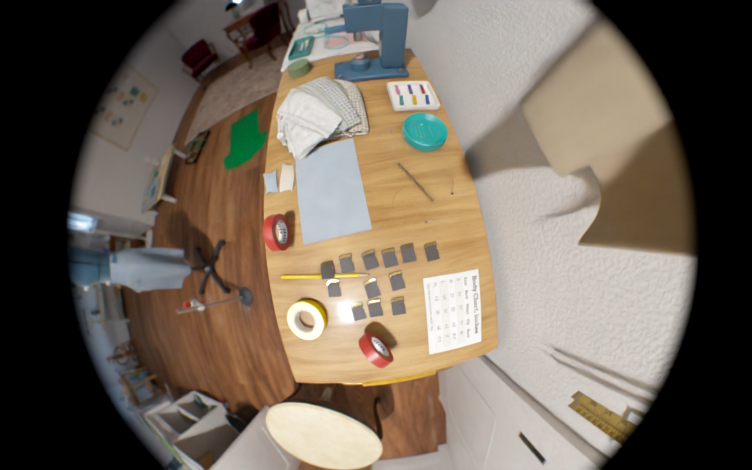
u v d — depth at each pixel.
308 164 0.332
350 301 0.303
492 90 0.209
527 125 0.173
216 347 1.051
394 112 0.348
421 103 0.349
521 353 0.241
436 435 0.971
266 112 1.313
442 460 0.758
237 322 1.090
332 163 0.331
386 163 0.332
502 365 0.300
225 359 1.040
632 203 0.053
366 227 0.317
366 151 0.335
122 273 0.263
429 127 0.328
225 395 0.978
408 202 0.323
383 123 0.344
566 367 0.129
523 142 0.193
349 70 0.351
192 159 1.245
